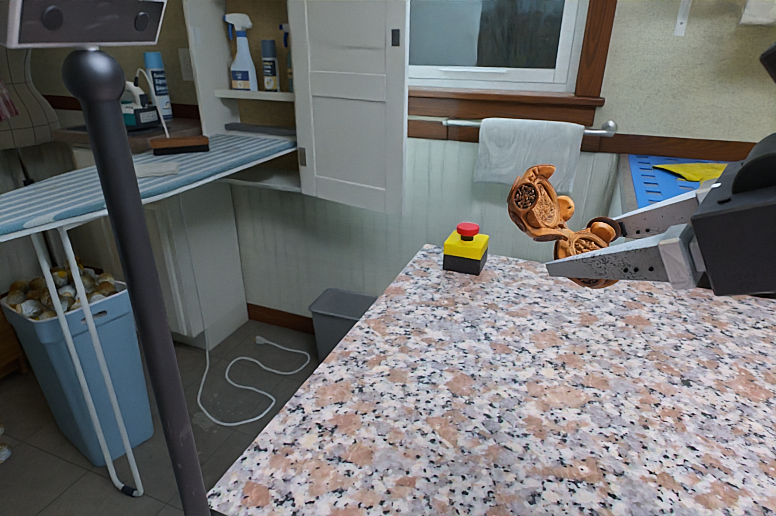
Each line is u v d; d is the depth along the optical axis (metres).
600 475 0.474
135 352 1.452
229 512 0.435
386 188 1.415
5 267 2.299
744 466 0.484
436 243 1.751
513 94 1.423
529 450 0.502
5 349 1.799
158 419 1.674
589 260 0.308
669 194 1.025
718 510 0.439
